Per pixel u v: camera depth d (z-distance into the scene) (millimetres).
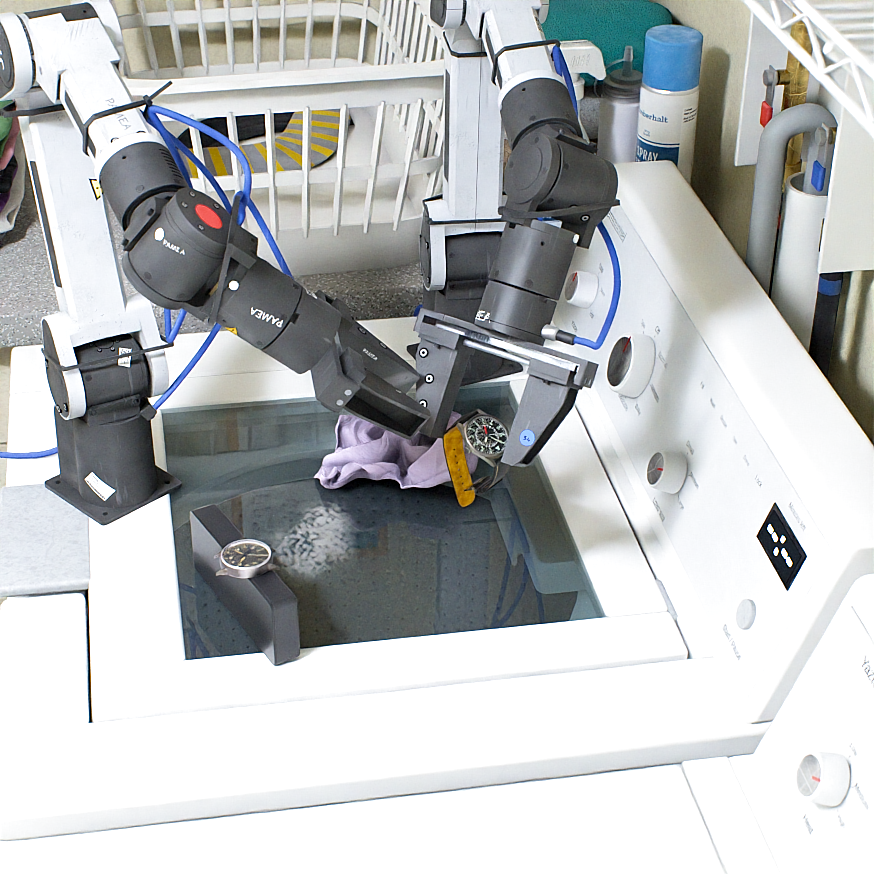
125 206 1298
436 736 1349
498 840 1259
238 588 1433
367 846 1252
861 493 1338
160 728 1352
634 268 1728
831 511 1321
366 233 1959
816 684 1268
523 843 1257
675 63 1951
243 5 2397
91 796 1290
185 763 1320
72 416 1523
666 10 2149
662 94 1973
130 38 2394
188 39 2409
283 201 2127
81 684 1395
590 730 1357
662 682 1405
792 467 1382
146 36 2309
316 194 2145
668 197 1772
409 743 1342
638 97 2041
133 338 1542
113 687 1387
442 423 1423
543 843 1257
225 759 1325
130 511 1583
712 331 1554
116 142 1316
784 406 1441
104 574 1508
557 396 1370
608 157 2079
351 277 1974
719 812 1285
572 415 1732
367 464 1596
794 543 1350
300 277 1973
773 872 1236
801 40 1656
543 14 1548
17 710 1367
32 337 1912
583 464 1660
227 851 1246
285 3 2330
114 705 1369
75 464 1591
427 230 1712
